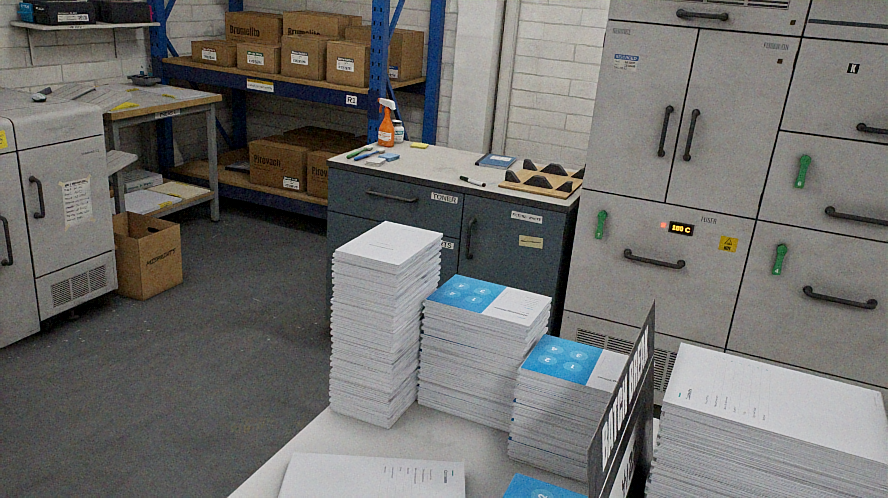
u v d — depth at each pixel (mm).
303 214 5247
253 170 4927
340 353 1398
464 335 1402
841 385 1160
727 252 2696
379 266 1300
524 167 3324
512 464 1335
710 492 1089
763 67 2469
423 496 1198
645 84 2633
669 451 1097
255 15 5046
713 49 2512
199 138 5612
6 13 4039
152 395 3001
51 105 3286
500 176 3221
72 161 3290
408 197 3160
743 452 1050
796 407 1087
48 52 4312
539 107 4911
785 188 2554
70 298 3441
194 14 5302
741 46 2476
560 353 1342
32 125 3076
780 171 2544
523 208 2963
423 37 4936
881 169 2423
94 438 2719
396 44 4687
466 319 1386
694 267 2760
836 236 2536
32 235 3185
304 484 1204
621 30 2610
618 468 1033
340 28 4853
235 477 2572
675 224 2735
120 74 4812
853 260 2538
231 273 4190
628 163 2741
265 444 2755
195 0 5284
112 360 3229
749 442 1042
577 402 1258
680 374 1151
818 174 2500
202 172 5116
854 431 1040
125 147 4974
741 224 2647
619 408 1013
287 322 3681
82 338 3387
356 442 1360
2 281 3102
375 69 4279
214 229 4828
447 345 1422
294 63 4548
